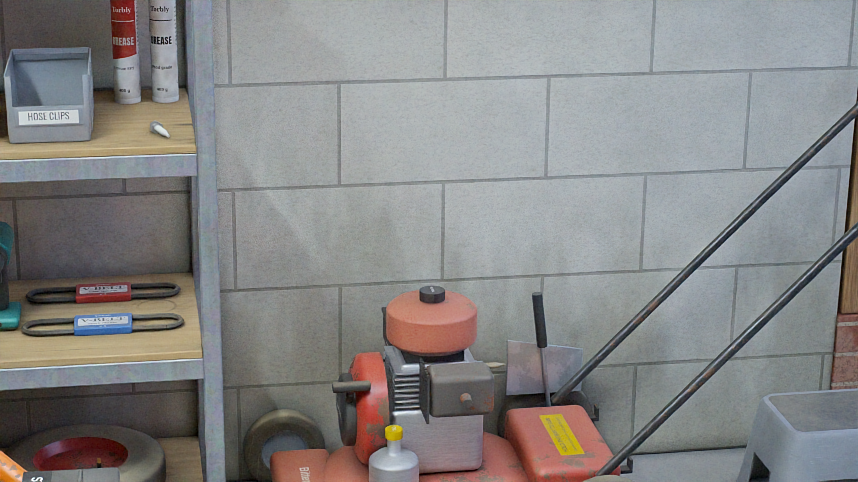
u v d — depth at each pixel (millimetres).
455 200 3742
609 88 3723
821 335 4001
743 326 3959
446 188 3730
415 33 3611
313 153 3654
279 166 3650
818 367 4027
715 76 3756
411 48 3619
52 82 3333
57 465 3546
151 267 3671
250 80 3581
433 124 3680
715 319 3941
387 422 3448
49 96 3340
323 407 3841
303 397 3825
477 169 3728
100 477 1818
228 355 3763
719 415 4021
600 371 3932
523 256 3810
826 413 3706
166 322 3399
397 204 3722
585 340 3901
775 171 3851
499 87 3679
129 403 3759
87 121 3138
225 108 3591
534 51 3668
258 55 3568
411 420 3484
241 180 3645
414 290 3791
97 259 3645
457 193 3738
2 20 3456
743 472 3826
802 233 3911
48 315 3428
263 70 3579
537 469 3493
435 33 3618
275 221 3686
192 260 3658
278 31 3559
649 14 3686
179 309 3468
